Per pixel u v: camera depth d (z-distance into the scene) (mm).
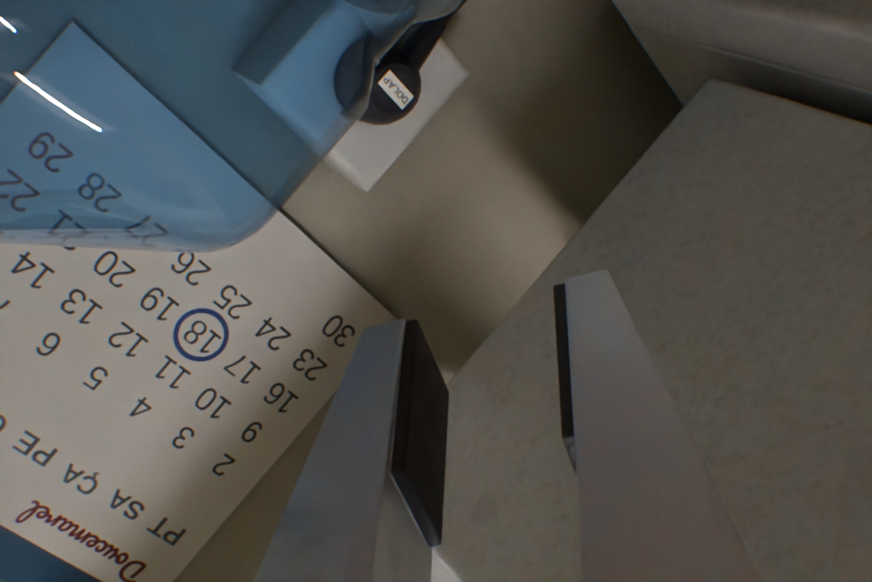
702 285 473
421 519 156
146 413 589
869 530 367
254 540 659
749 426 420
